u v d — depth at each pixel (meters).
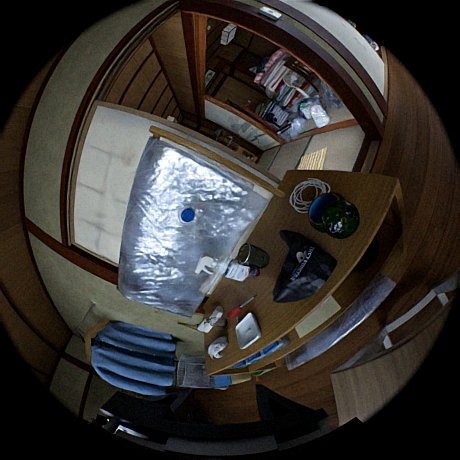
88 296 0.736
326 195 0.267
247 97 2.872
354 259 0.191
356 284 0.299
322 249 0.258
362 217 0.199
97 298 0.751
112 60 0.231
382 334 0.202
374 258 0.270
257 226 0.609
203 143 0.513
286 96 1.869
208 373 0.406
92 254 0.635
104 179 0.498
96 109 0.350
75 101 0.269
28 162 0.281
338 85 0.413
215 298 0.702
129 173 0.513
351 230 0.204
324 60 0.304
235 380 0.737
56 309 0.788
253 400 0.604
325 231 0.253
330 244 0.255
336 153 0.977
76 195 0.492
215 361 0.418
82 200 0.510
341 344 0.443
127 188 0.537
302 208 0.376
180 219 0.443
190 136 0.493
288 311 0.281
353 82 0.347
